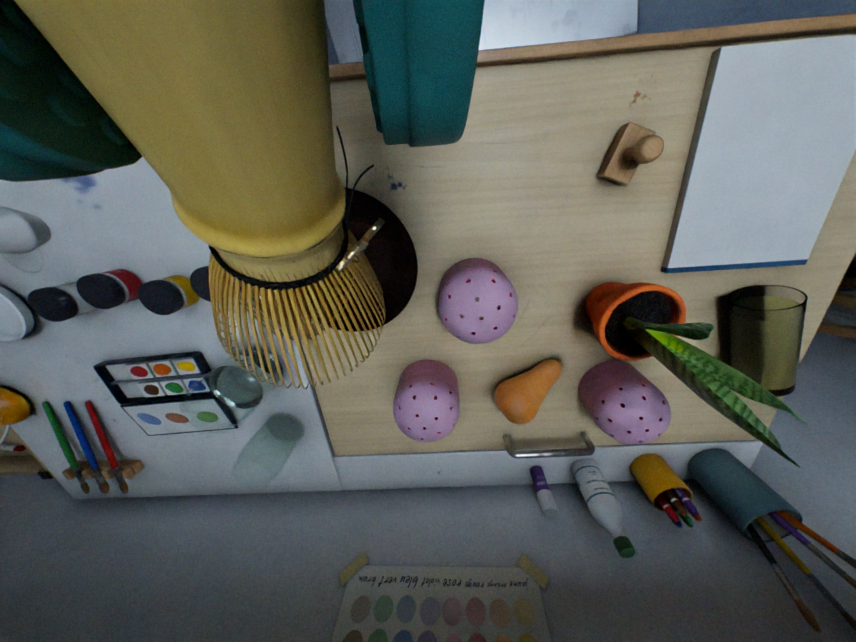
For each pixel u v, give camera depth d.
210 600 0.414
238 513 0.532
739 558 0.416
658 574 0.405
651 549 0.434
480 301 0.292
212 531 0.505
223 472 0.532
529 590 0.397
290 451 0.508
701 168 0.312
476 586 0.405
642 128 0.291
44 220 0.357
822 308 0.385
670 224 0.346
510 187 0.333
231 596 0.417
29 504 0.581
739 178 0.315
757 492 0.412
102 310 0.405
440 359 0.427
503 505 0.511
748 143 0.302
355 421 0.478
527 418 0.384
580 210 0.342
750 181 0.316
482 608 0.383
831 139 0.300
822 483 0.508
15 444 0.595
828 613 0.358
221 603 0.410
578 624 0.364
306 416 0.475
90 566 0.467
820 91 0.284
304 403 0.464
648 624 0.360
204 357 0.431
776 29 0.266
